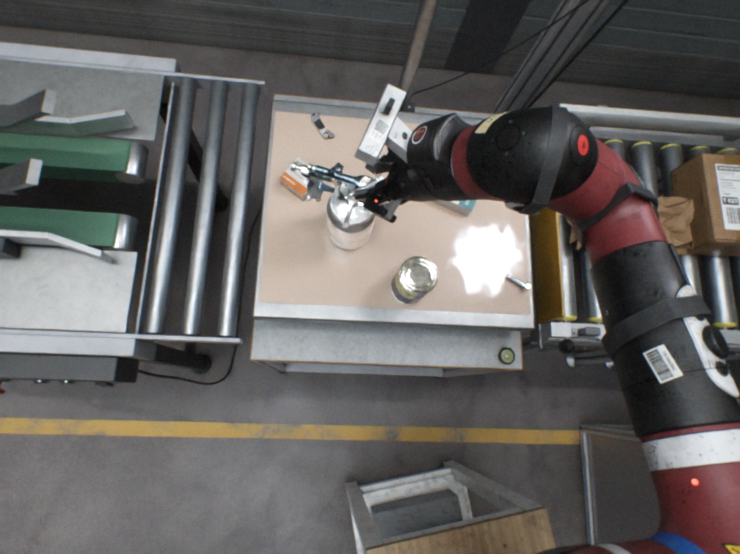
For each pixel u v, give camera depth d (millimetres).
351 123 1101
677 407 421
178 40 2021
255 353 1055
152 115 1058
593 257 538
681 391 424
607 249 519
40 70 1053
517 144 452
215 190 1043
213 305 1797
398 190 629
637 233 504
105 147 1025
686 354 435
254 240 1873
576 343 1136
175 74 1092
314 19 1884
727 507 383
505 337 1127
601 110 1081
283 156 1063
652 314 455
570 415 1851
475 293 1038
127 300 960
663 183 1180
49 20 1931
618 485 1604
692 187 1077
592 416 1860
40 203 1813
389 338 1096
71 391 1673
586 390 1882
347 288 1009
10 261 952
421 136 534
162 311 964
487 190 498
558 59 1190
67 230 975
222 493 1651
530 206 484
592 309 1065
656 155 1257
